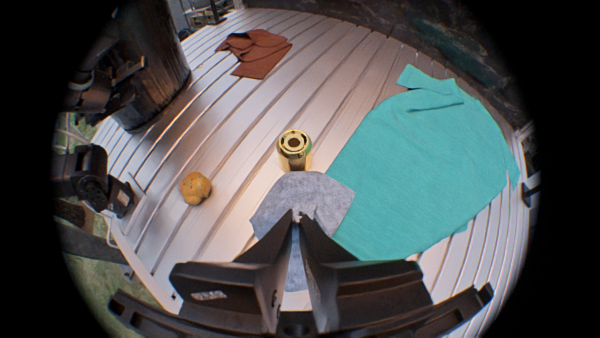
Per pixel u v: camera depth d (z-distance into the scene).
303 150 0.243
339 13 0.485
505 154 0.286
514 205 0.232
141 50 0.199
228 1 2.245
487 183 0.256
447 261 0.218
